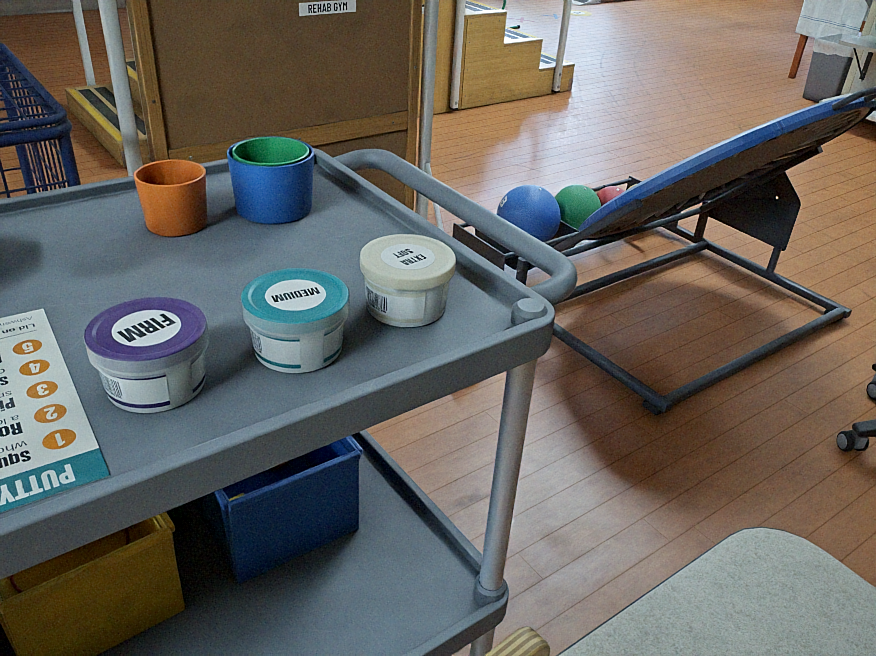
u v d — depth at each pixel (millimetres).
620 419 1893
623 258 2616
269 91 1565
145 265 683
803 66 5078
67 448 484
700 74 4745
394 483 974
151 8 1358
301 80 1595
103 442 492
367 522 917
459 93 3811
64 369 551
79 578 689
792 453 1824
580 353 2084
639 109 4060
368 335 611
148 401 509
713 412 1937
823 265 2660
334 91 1653
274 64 1544
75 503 433
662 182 1771
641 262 2599
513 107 3960
